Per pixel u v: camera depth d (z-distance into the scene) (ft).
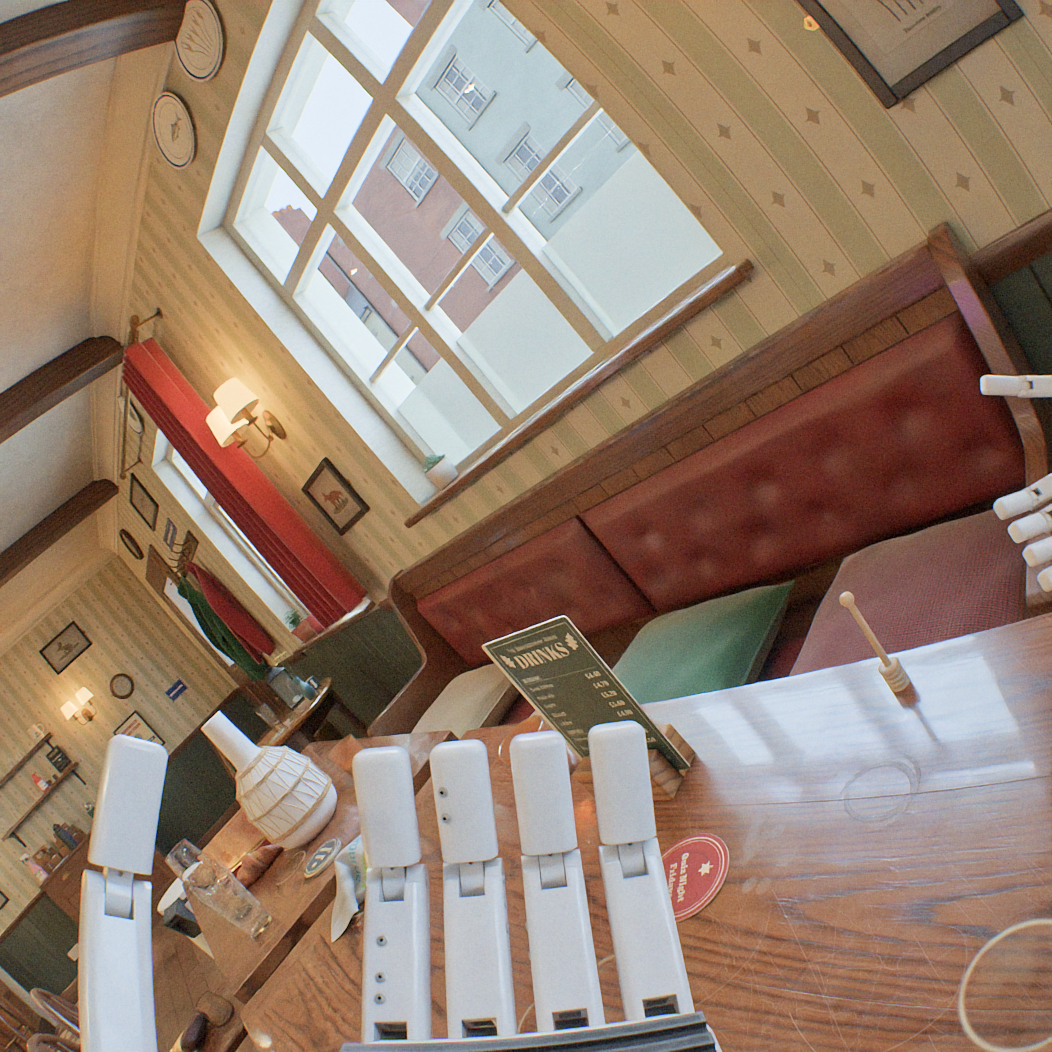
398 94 4.385
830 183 2.982
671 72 3.044
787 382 3.581
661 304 4.376
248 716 18.935
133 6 3.860
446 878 0.493
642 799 0.503
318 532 8.592
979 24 2.053
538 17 3.183
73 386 8.357
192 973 9.907
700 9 2.745
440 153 4.528
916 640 2.561
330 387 6.634
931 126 2.522
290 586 8.472
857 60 2.474
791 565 4.179
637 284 4.504
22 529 11.622
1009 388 1.351
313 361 6.605
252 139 5.405
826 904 1.325
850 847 1.415
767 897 1.469
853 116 2.706
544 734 0.524
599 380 4.317
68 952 13.370
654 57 3.034
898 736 1.591
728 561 4.468
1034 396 1.347
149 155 5.741
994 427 2.895
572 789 2.576
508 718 6.257
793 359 3.426
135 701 17.085
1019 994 0.812
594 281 4.677
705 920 1.543
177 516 11.965
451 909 0.468
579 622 5.872
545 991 0.414
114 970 0.310
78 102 4.688
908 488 3.413
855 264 3.169
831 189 2.999
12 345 6.948
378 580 8.425
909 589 2.823
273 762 4.175
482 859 0.492
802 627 4.281
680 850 1.837
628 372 4.434
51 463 10.642
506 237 4.708
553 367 5.386
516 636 2.202
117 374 9.577
